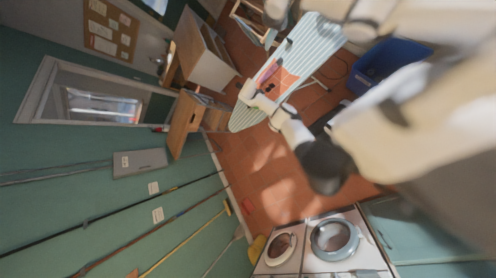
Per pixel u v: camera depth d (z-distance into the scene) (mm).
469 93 112
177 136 1615
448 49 633
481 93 108
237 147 2199
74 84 2309
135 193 1342
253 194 1947
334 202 1279
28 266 753
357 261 706
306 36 711
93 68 1971
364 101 261
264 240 1723
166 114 4130
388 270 589
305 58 712
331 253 804
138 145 1687
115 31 2045
